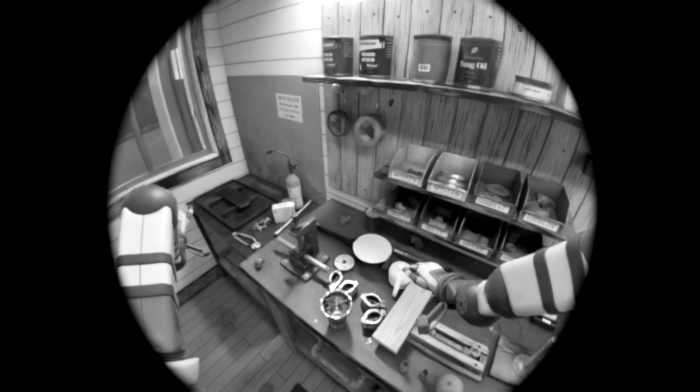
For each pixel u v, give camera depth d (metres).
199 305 1.571
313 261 0.794
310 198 1.387
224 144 1.477
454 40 0.576
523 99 0.447
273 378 1.201
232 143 1.543
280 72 1.050
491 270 0.840
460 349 0.562
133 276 0.207
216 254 1.666
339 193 1.219
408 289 0.710
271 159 1.442
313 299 0.741
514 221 0.558
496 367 0.526
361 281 0.805
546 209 0.521
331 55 0.679
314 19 0.808
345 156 1.038
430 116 0.729
